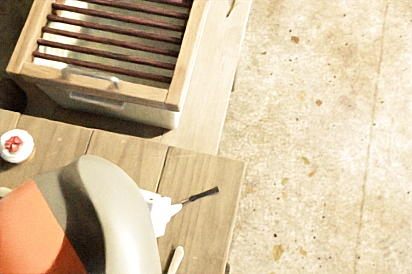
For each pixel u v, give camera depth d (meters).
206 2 1.019
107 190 0.461
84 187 0.454
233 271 1.633
